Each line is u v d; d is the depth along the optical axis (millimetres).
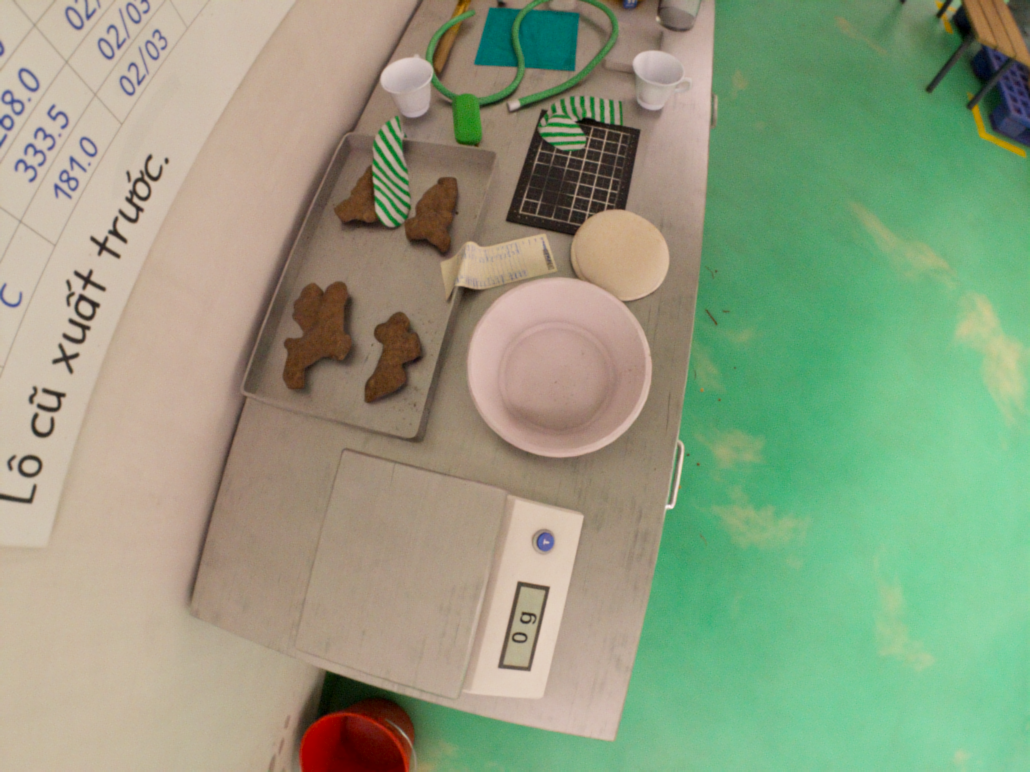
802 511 1484
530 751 1306
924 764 1219
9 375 331
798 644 1369
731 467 1529
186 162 494
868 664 1335
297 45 642
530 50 906
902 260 1727
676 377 722
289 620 635
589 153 827
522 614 584
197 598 641
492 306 674
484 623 566
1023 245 1756
